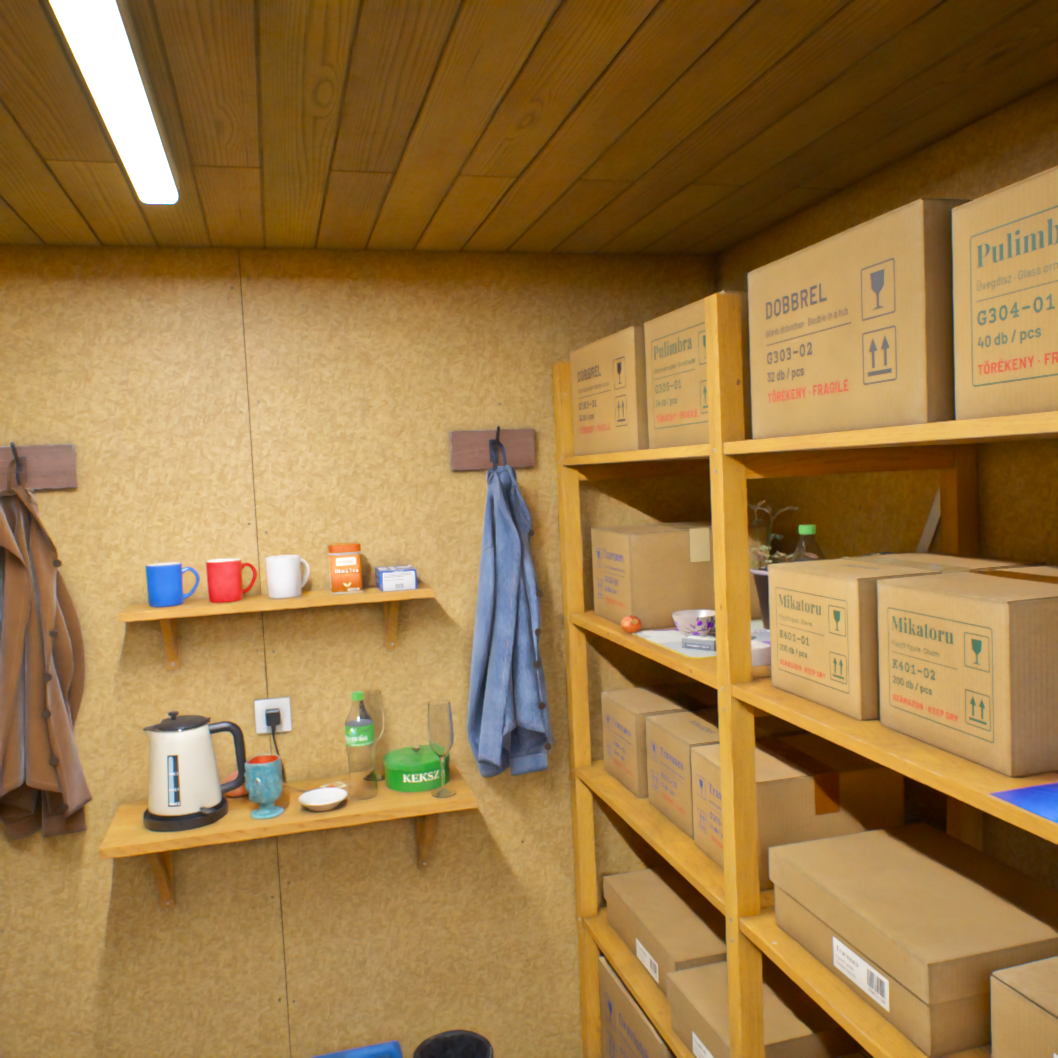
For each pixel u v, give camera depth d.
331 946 2.382
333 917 2.380
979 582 1.191
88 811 2.217
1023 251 0.964
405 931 2.431
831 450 1.593
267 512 2.290
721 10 1.177
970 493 1.665
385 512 2.365
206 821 2.053
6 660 2.012
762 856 1.676
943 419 1.103
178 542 2.240
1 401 2.127
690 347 1.727
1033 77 1.435
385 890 2.412
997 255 0.998
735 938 1.594
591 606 2.521
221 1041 2.322
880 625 1.267
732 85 1.412
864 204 1.931
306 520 2.315
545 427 2.463
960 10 1.206
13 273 2.121
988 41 1.301
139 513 2.214
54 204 1.835
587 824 2.445
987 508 1.651
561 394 2.370
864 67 1.369
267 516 2.291
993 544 1.643
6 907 2.180
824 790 1.698
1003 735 1.057
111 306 2.177
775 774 1.704
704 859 1.830
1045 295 0.941
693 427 1.738
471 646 2.440
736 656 1.560
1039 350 0.952
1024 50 1.336
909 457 1.633
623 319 2.505
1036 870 1.593
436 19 1.165
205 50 1.219
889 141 1.696
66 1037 2.228
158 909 2.269
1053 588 1.111
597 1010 2.478
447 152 1.645
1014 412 0.989
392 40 1.216
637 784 2.184
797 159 1.773
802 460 1.579
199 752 2.066
